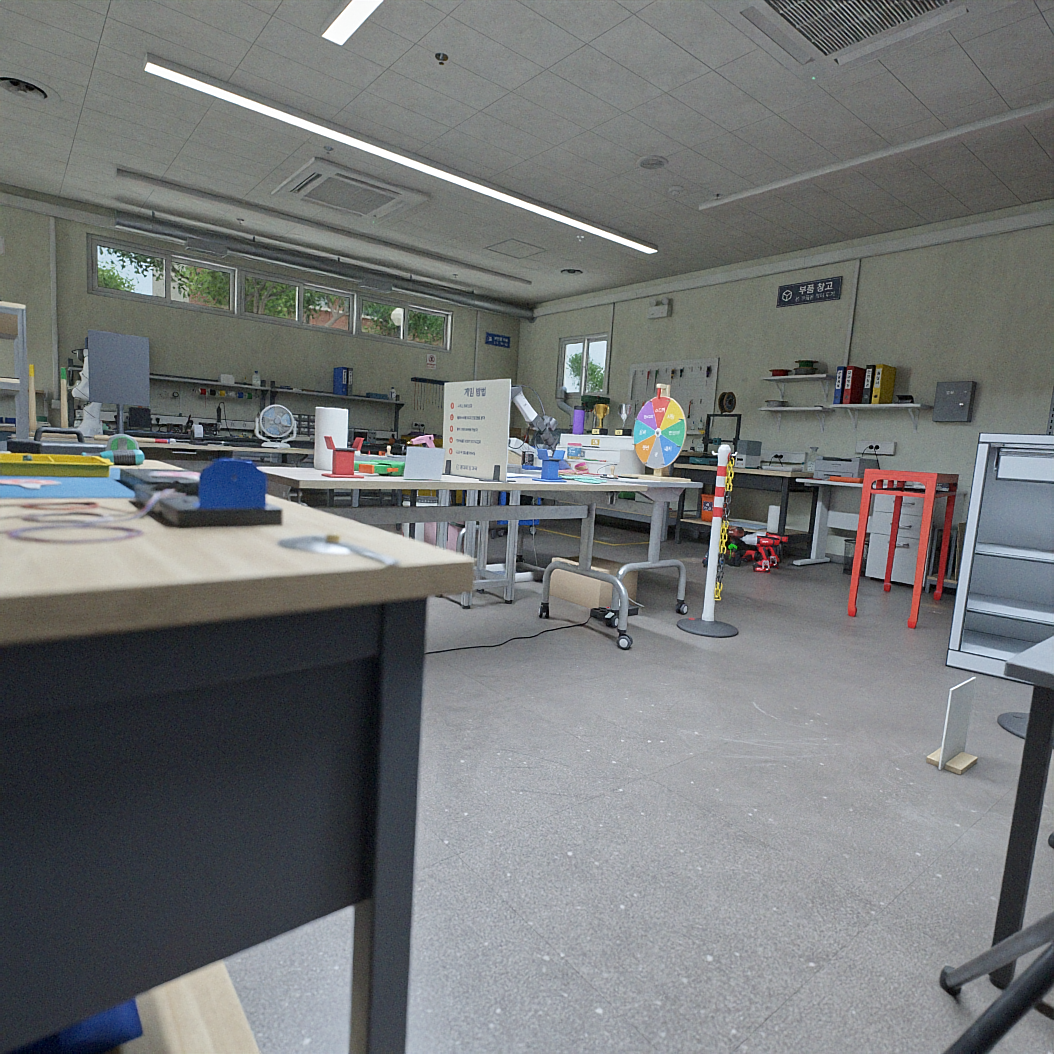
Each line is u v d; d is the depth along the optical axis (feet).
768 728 6.812
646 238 19.228
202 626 1.388
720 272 21.529
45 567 1.310
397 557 1.667
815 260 18.860
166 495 2.174
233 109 13.025
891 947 3.802
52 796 1.299
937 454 16.664
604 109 12.122
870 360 17.890
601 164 14.456
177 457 21.708
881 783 5.777
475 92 11.819
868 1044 3.152
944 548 14.118
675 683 7.981
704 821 4.994
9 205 18.108
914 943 3.846
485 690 7.362
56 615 1.154
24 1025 1.321
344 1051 2.946
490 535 19.863
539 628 10.019
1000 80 10.461
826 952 3.731
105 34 10.764
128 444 4.899
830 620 11.740
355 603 1.517
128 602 1.222
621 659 8.773
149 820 1.419
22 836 1.276
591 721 6.704
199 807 1.482
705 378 22.005
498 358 29.363
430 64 11.029
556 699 7.231
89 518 1.989
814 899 4.179
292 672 1.579
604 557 17.109
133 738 1.377
